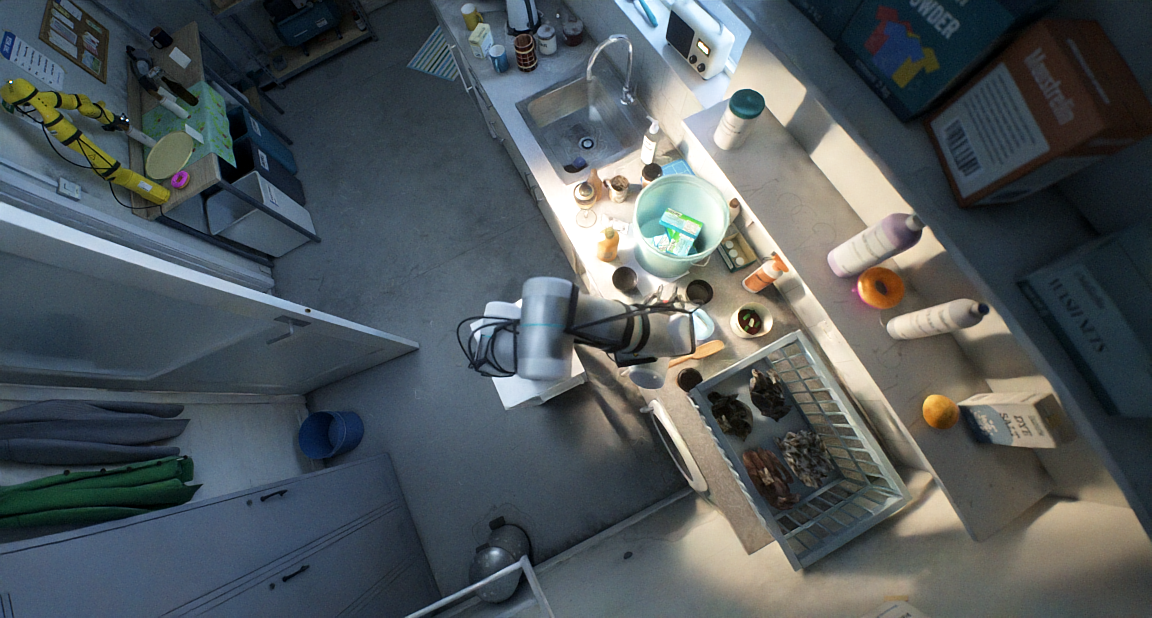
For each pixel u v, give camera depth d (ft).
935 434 2.513
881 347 2.701
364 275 8.357
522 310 2.127
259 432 6.275
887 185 2.629
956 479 2.425
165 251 6.173
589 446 7.001
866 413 4.007
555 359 1.993
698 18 3.762
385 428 7.421
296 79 10.234
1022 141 1.406
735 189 3.136
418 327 7.916
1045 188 1.551
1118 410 1.382
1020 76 1.370
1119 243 1.335
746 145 3.236
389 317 8.036
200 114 6.416
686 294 4.434
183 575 3.067
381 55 10.135
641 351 2.615
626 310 2.395
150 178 6.139
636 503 6.675
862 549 3.019
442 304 8.003
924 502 3.130
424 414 7.427
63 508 3.079
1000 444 2.311
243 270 7.706
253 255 8.079
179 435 4.620
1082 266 1.337
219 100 6.960
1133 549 1.710
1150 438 1.382
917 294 2.775
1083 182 1.613
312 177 9.229
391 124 9.428
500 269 8.093
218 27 9.125
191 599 3.026
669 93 4.630
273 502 4.354
